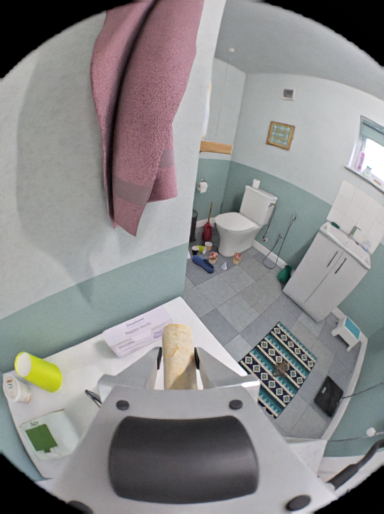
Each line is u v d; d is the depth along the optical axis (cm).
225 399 5.8
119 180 16.4
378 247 90.3
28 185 12.0
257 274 183.0
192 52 7.0
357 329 113.5
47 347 28.1
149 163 15.1
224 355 37.9
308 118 94.1
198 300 148.3
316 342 122.7
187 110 18.9
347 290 101.4
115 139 13.3
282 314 145.4
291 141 122.7
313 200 134.8
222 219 172.5
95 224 22.9
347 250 93.5
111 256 28.6
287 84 82.9
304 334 129.4
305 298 140.6
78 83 7.3
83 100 9.7
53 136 10.6
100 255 26.8
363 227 99.0
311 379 96.2
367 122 48.9
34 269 18.6
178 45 5.5
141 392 6.0
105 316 36.8
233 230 160.8
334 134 83.5
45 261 19.7
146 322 33.4
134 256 32.3
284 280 173.3
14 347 19.8
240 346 119.5
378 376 54.4
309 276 131.0
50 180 14.1
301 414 74.6
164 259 38.5
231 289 162.4
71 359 29.6
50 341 28.0
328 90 56.1
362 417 36.7
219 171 199.2
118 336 29.9
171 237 35.6
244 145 169.6
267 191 175.3
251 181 186.9
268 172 163.1
